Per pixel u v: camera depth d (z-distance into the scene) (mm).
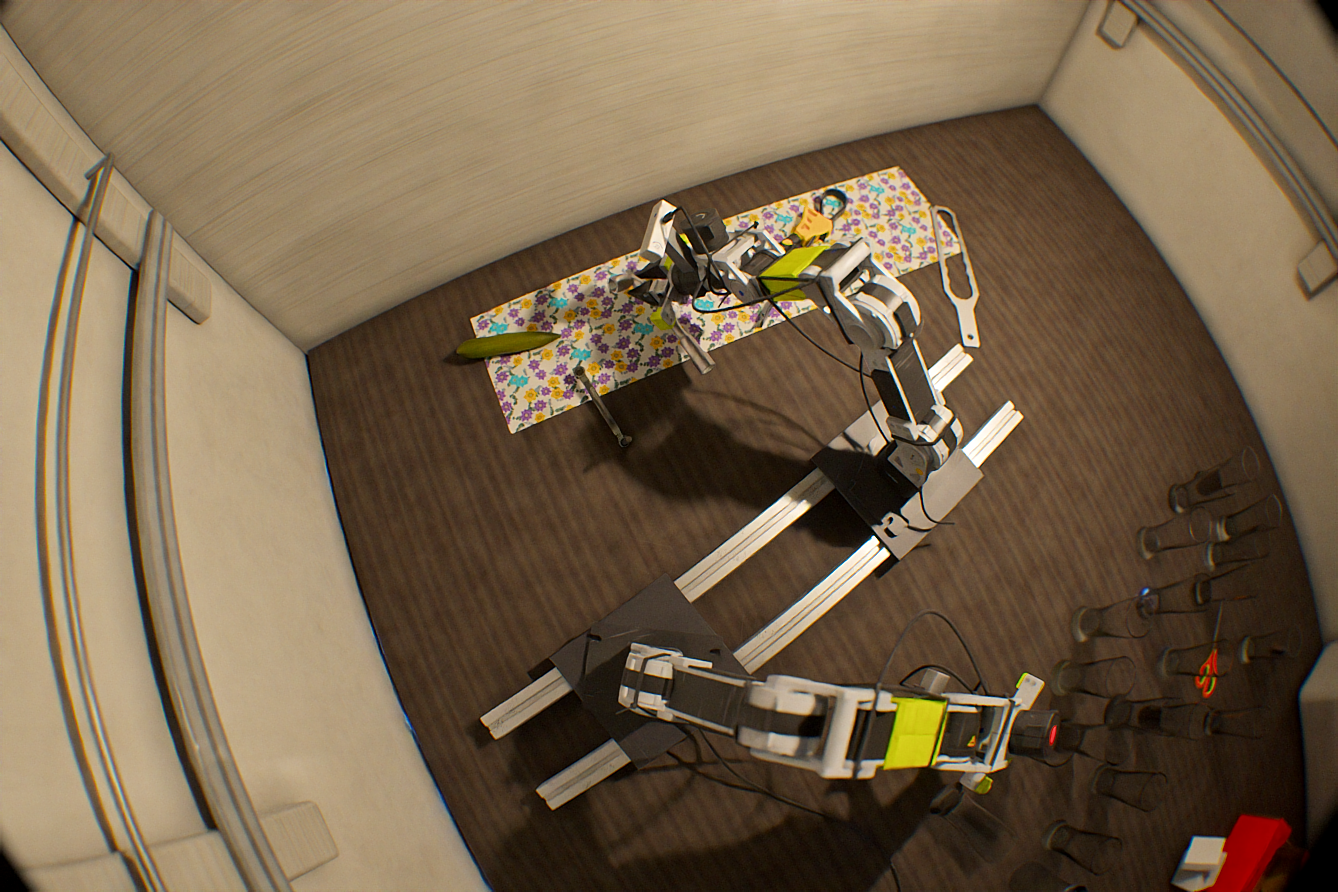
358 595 881
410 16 567
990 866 682
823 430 952
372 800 600
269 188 685
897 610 850
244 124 572
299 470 855
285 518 750
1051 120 1219
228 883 273
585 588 881
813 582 872
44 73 301
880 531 848
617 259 1071
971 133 1185
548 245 1090
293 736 526
